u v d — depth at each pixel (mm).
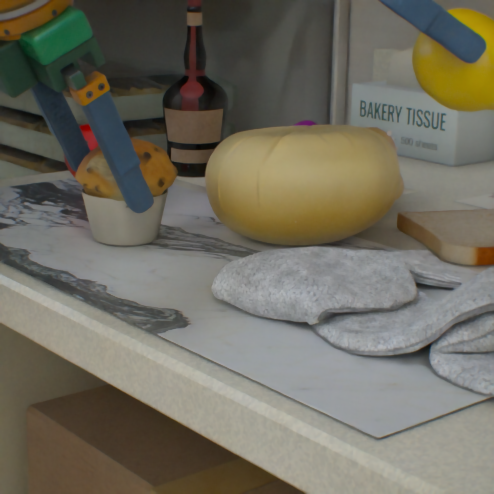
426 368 576
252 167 754
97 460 932
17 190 977
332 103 1372
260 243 814
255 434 537
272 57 1446
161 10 1620
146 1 1646
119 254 779
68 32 690
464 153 1131
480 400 537
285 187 746
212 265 756
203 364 582
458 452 485
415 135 1159
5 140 1421
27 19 683
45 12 685
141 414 1008
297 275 628
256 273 645
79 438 958
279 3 1420
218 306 670
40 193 966
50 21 691
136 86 1345
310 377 561
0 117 1466
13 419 1081
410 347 571
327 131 785
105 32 1745
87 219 877
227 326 635
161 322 640
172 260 767
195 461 918
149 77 1437
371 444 491
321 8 1362
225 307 668
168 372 588
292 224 757
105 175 775
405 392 544
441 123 1129
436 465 472
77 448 957
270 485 879
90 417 1000
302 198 746
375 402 532
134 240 796
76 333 659
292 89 1426
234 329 630
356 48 1359
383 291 639
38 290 702
